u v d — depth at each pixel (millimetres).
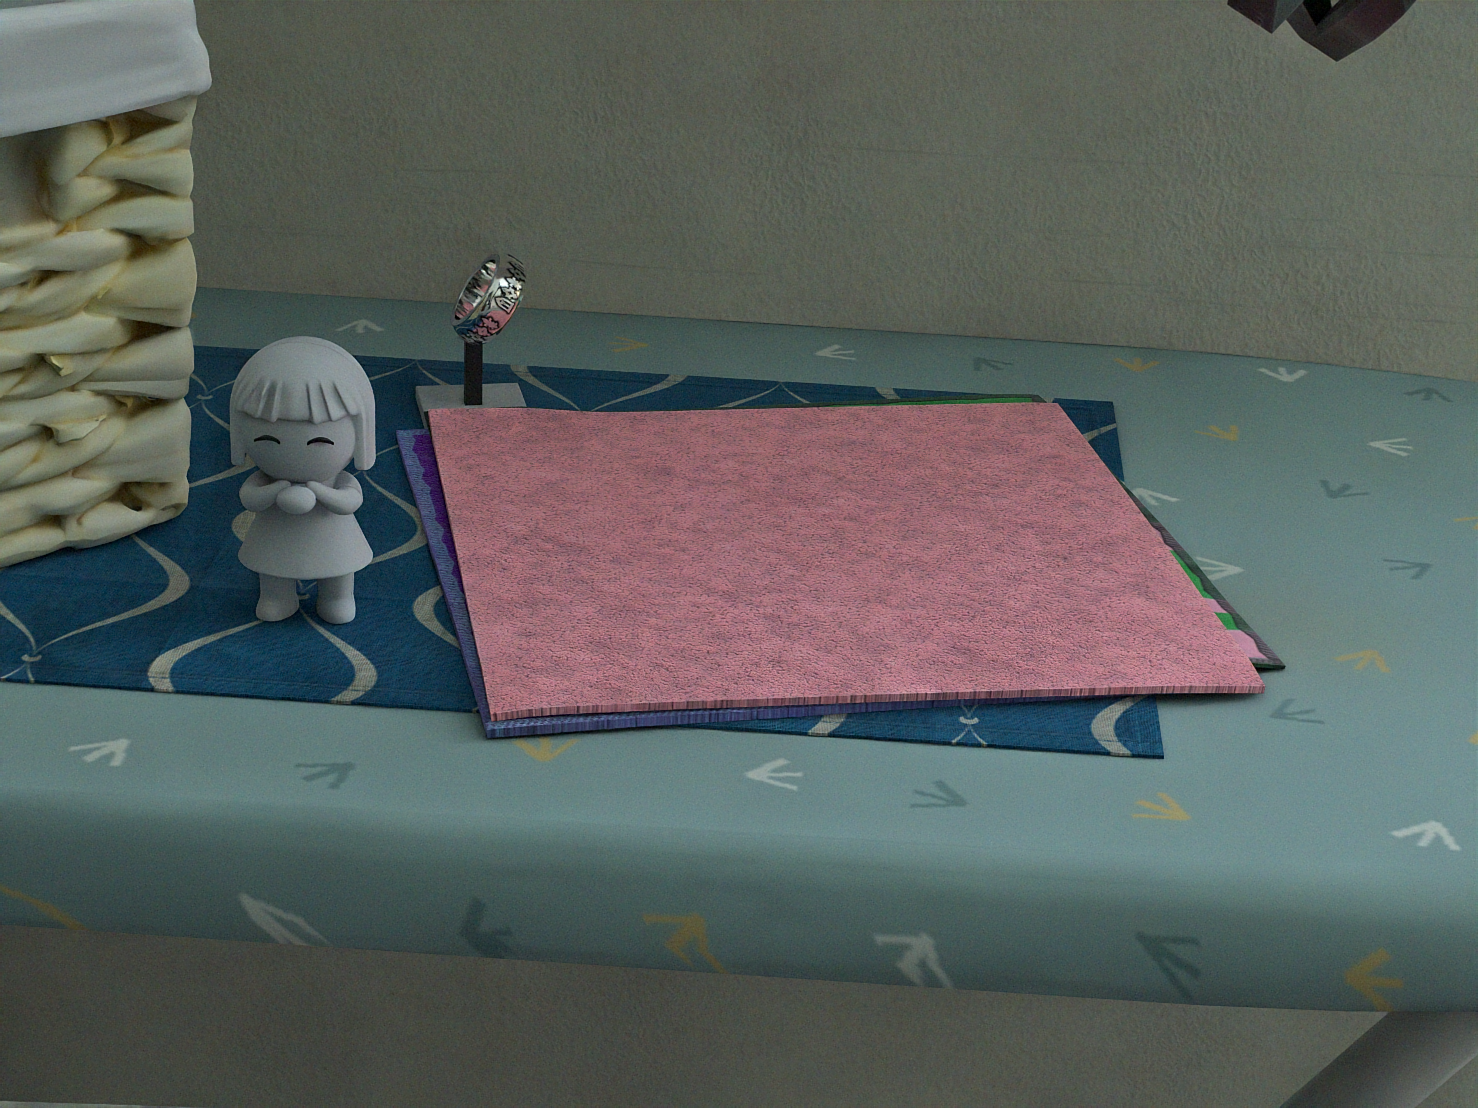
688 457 808
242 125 956
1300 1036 1066
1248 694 700
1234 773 663
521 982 1079
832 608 721
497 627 703
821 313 968
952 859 624
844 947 627
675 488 787
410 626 714
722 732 671
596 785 646
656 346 909
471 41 939
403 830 627
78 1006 1096
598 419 832
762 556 748
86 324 720
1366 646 728
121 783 638
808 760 660
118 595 724
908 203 951
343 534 703
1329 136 933
